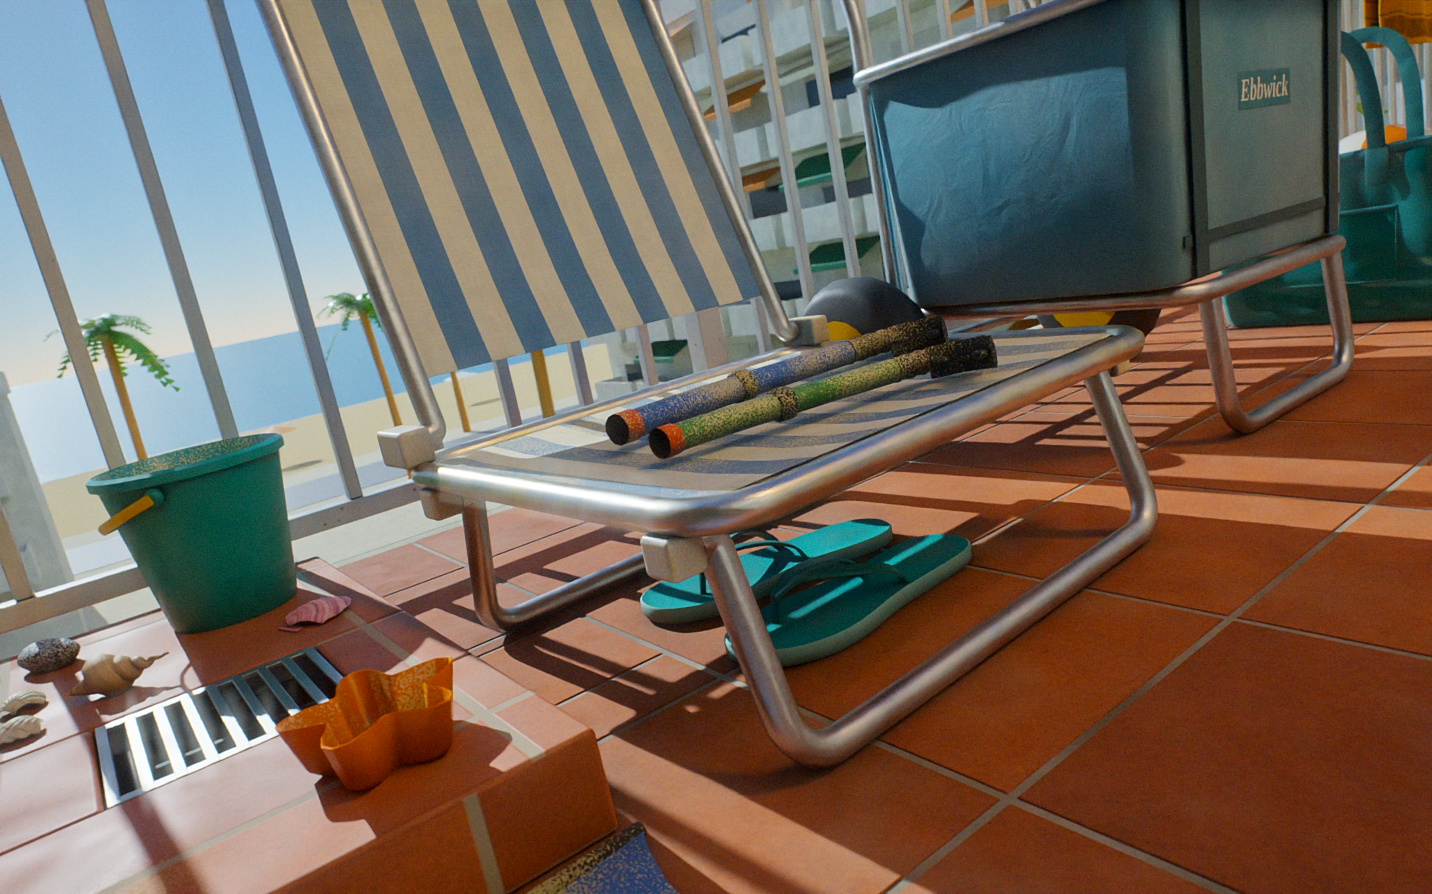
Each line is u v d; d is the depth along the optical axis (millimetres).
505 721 530
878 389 794
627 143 1018
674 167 1042
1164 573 709
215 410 970
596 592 895
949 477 1065
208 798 506
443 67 915
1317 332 1459
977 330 1361
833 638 677
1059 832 449
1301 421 1024
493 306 871
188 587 787
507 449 800
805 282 1453
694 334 1337
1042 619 673
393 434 764
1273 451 939
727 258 1046
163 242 932
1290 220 1091
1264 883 393
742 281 1048
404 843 444
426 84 898
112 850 472
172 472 751
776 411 679
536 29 990
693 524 488
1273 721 502
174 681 697
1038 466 1041
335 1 861
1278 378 1223
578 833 501
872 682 630
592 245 958
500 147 929
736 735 596
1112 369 794
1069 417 1229
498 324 867
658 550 499
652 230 1005
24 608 879
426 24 915
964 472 1073
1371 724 484
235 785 515
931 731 557
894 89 1122
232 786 515
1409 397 1032
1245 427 997
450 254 862
